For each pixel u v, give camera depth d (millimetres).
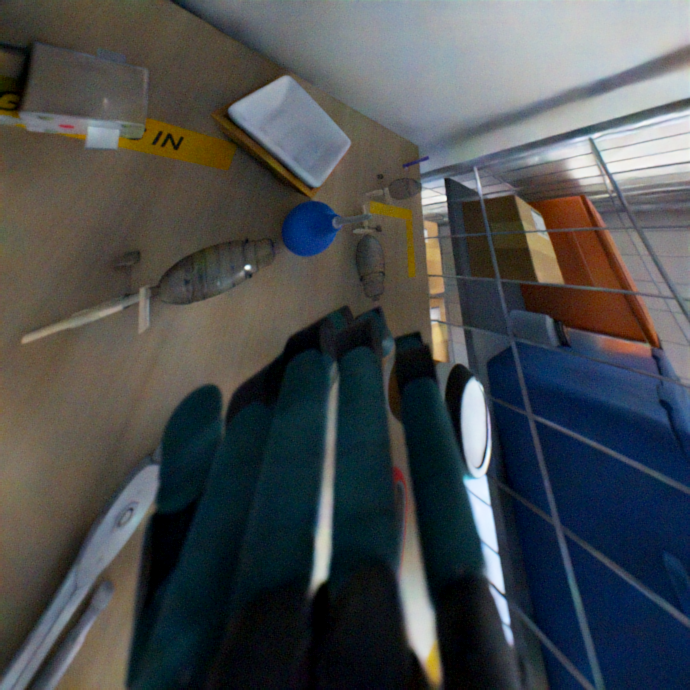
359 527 56
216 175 220
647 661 268
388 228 365
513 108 412
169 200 192
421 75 340
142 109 177
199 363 179
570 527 309
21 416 135
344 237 300
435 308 1084
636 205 828
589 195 911
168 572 72
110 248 166
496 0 247
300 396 78
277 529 59
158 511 78
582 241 582
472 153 581
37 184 156
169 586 70
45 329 142
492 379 391
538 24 271
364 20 265
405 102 397
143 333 165
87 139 164
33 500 134
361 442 66
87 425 146
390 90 370
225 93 250
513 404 367
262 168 252
